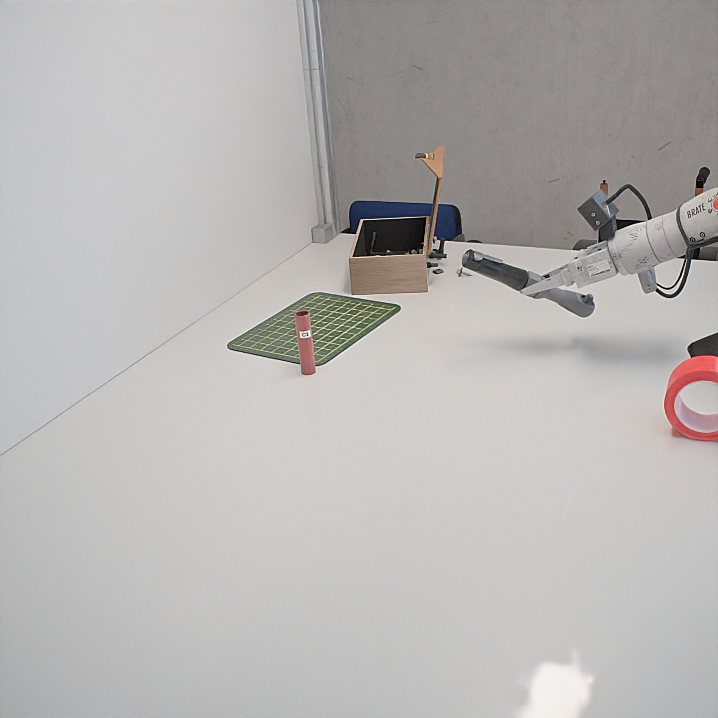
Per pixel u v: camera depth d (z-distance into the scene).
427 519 1.284
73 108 1.583
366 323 1.879
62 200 1.587
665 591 1.116
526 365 1.668
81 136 1.608
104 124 1.654
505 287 1.997
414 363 1.711
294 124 2.216
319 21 2.181
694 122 2.941
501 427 1.486
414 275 1.993
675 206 3.070
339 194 3.530
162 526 1.319
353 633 1.096
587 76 3.011
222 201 1.998
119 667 1.075
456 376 1.652
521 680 1.010
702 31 2.825
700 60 2.861
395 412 1.556
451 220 3.062
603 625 1.074
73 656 1.097
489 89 3.151
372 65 3.275
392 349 1.770
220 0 1.905
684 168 3.010
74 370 1.662
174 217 1.860
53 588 1.213
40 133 1.525
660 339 1.718
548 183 3.204
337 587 1.172
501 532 1.245
